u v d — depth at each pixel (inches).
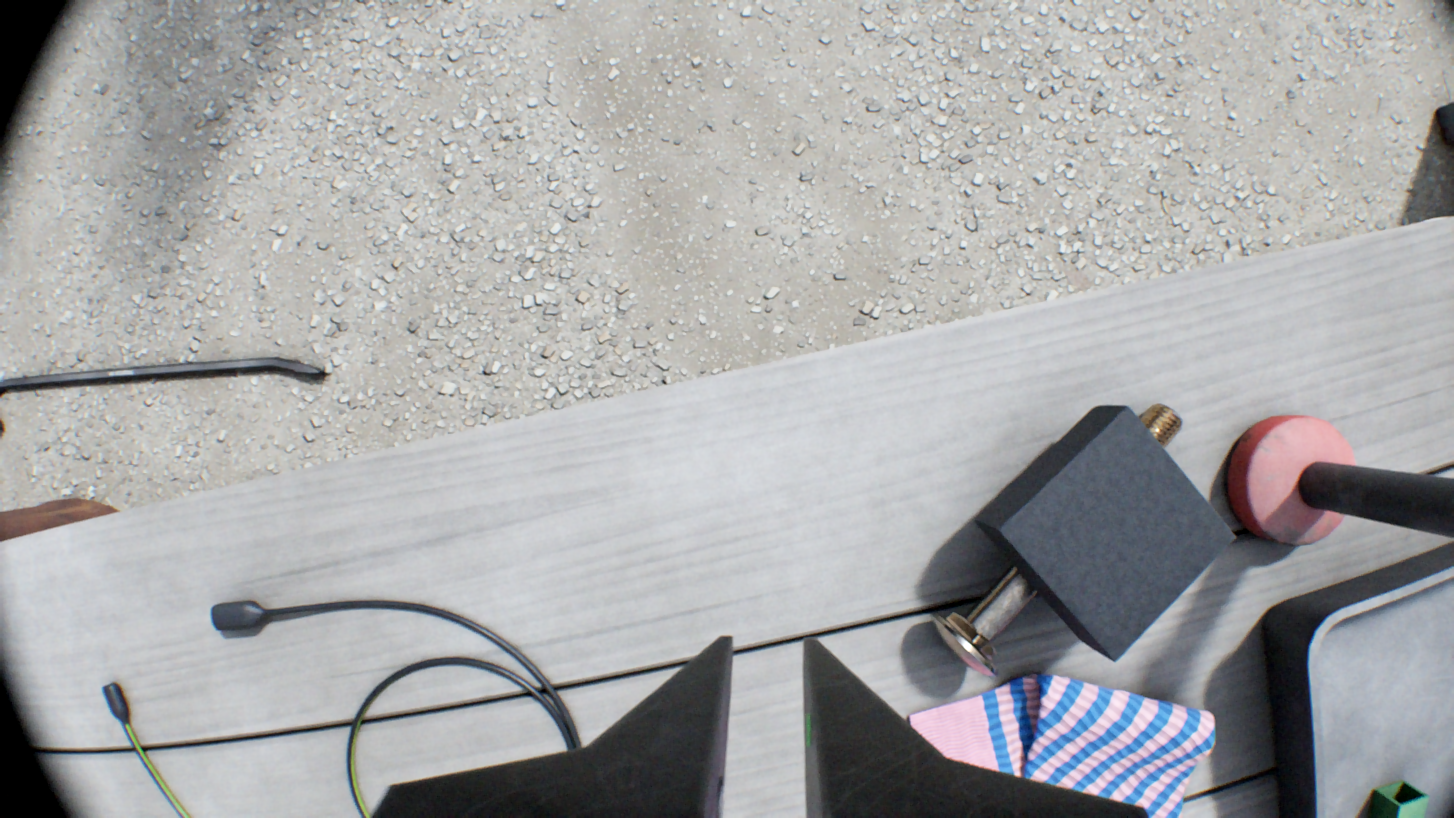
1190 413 13.79
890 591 13.92
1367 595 12.37
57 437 48.11
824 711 3.93
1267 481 12.83
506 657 14.01
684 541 13.92
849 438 13.85
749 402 13.85
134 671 14.10
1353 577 13.87
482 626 13.99
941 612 14.03
